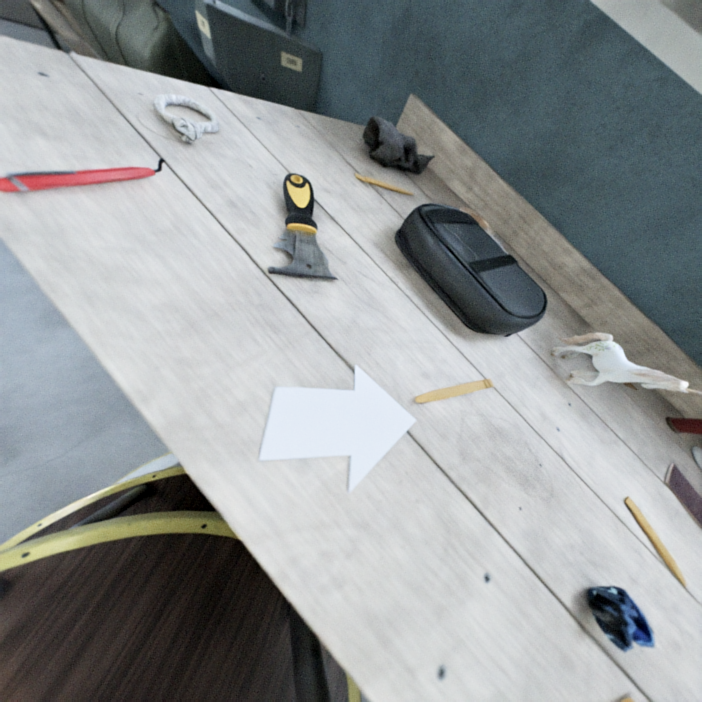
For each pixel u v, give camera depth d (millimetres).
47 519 332
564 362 353
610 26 276
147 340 147
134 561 213
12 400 641
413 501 169
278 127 325
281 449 148
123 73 247
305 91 575
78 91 213
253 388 160
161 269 171
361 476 161
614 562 219
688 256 337
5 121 173
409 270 298
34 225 151
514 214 438
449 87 409
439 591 150
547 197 405
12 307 727
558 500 225
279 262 218
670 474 326
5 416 623
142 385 136
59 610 187
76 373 718
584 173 359
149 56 651
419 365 231
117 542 214
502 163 420
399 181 405
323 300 219
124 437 697
